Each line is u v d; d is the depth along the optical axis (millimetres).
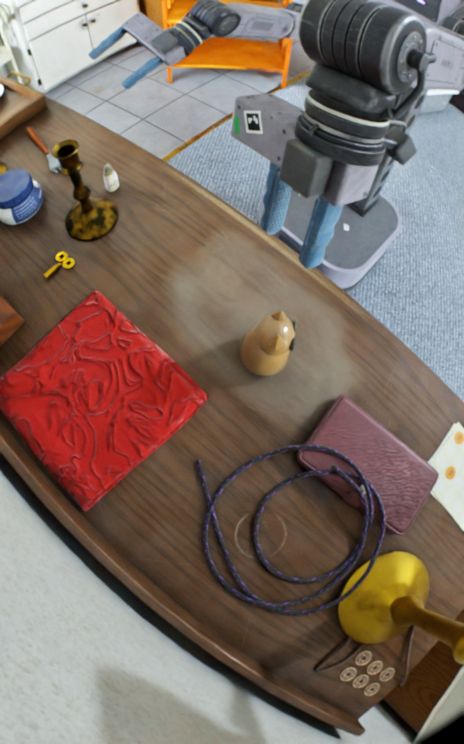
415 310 1488
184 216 607
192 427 509
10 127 680
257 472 491
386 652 399
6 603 229
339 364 532
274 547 460
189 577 450
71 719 152
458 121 1920
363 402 515
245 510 476
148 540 465
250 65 1810
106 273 578
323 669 395
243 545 462
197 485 487
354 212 1326
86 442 500
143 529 470
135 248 591
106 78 1990
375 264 1432
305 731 315
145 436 501
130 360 532
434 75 229
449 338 1450
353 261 1262
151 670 289
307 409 514
